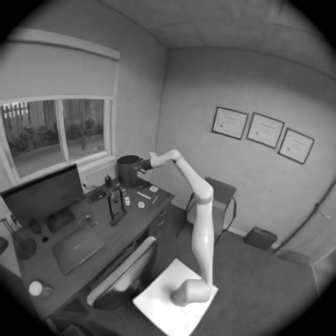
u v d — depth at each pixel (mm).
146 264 503
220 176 1521
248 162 1275
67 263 463
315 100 647
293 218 1081
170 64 1348
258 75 906
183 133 1607
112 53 746
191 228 1693
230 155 1371
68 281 389
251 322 501
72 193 775
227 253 1320
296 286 682
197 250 388
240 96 1094
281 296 648
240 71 989
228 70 1050
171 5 495
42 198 565
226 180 1492
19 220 424
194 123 1482
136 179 1322
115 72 912
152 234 1161
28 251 405
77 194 818
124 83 1005
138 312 658
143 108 1374
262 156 1165
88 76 719
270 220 1280
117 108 1064
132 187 1279
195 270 1117
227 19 527
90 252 576
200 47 1083
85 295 672
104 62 766
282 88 819
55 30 339
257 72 899
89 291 720
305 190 938
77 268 474
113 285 301
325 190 773
